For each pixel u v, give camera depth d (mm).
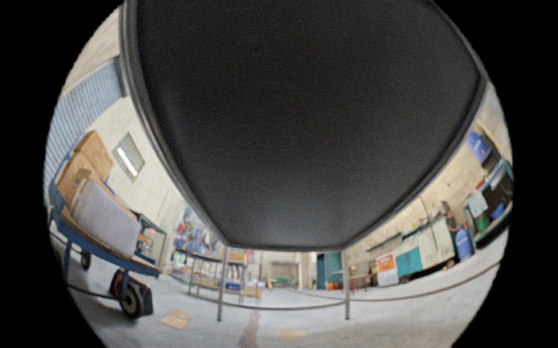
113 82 830
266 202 687
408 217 2521
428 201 1957
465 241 651
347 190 597
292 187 590
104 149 484
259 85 291
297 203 686
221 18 151
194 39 179
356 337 478
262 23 173
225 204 722
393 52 171
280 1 129
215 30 173
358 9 114
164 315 529
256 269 3515
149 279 1412
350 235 1094
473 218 714
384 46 168
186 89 278
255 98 317
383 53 183
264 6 139
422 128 309
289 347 498
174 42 169
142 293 449
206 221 826
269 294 4358
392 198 647
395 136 360
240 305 984
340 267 5273
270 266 13070
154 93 263
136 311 274
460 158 1098
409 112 283
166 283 1777
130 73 160
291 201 674
